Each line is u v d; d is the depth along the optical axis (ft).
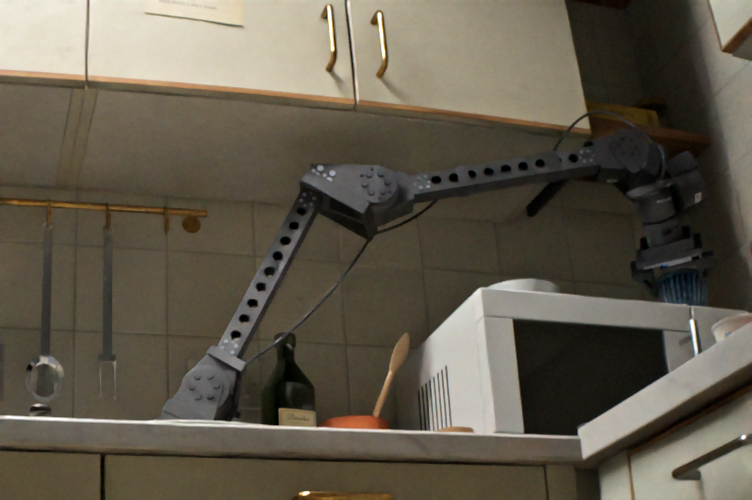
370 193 5.601
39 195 6.404
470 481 4.235
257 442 4.066
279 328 6.433
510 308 5.208
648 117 6.647
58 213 6.392
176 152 6.074
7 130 5.809
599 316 5.292
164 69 5.515
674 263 5.582
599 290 6.922
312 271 6.577
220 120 5.776
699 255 5.522
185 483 4.031
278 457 4.133
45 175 6.271
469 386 5.289
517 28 6.028
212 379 5.415
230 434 4.056
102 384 6.146
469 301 5.320
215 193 6.519
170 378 6.227
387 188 5.610
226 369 5.505
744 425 3.406
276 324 6.437
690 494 3.688
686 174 5.520
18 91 5.469
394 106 5.697
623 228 7.102
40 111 5.649
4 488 3.907
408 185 5.690
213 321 6.371
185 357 6.278
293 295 6.509
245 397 6.274
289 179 6.376
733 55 4.840
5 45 5.397
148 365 6.225
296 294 6.515
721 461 3.521
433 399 5.712
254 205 6.635
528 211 6.954
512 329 5.178
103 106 5.626
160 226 6.484
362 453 4.131
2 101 5.548
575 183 7.130
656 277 7.041
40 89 5.460
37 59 5.404
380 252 6.699
